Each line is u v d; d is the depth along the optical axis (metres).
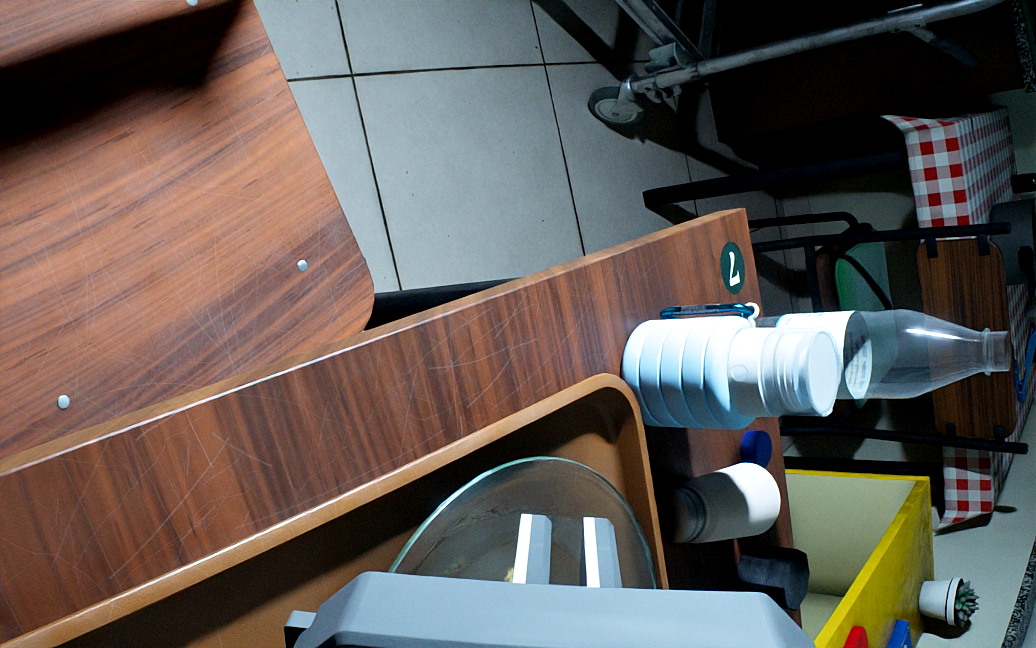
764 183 1.700
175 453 0.309
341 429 0.369
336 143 1.274
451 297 0.851
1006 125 1.885
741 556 0.648
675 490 0.536
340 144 1.280
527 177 1.612
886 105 1.819
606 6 1.853
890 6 1.742
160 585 0.278
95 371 0.558
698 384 0.488
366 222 1.313
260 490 0.336
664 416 0.518
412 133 1.394
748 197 2.340
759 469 0.592
